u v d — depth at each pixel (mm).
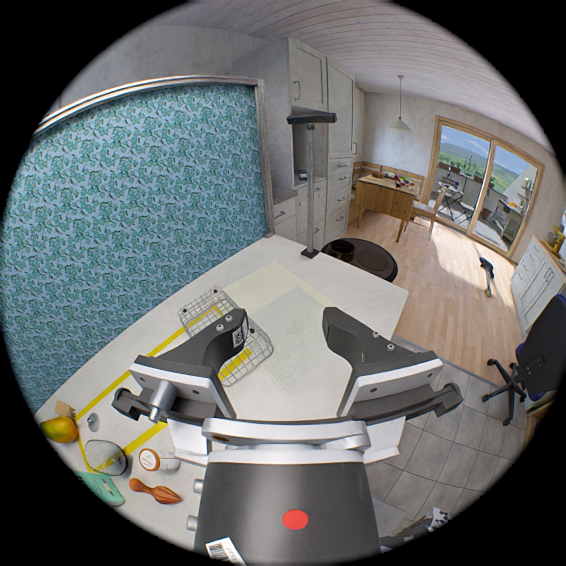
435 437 660
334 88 1025
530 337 436
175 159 450
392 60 886
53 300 254
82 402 262
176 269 627
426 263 1995
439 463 506
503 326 1120
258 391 395
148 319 557
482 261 1929
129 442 234
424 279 1781
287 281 684
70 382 293
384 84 1674
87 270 348
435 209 2193
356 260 981
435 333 1269
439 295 1585
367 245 1093
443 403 55
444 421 721
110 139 258
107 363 399
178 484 188
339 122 1290
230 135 548
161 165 425
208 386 58
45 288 224
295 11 369
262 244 887
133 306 522
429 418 776
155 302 596
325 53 1034
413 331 1322
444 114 1667
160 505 125
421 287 1694
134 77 410
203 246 687
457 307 1435
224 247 772
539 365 303
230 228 755
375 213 3146
